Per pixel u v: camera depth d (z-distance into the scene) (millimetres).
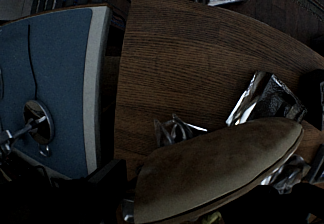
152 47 227
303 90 211
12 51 243
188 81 238
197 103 247
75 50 235
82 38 228
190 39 219
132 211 329
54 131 292
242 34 207
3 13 383
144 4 207
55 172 340
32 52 241
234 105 242
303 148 253
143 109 259
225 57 221
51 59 243
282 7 725
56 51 237
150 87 246
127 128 272
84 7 212
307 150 254
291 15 730
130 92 252
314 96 181
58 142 300
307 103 206
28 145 323
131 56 234
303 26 735
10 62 252
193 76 235
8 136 172
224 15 201
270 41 203
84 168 313
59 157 315
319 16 666
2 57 250
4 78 268
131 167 298
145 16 213
